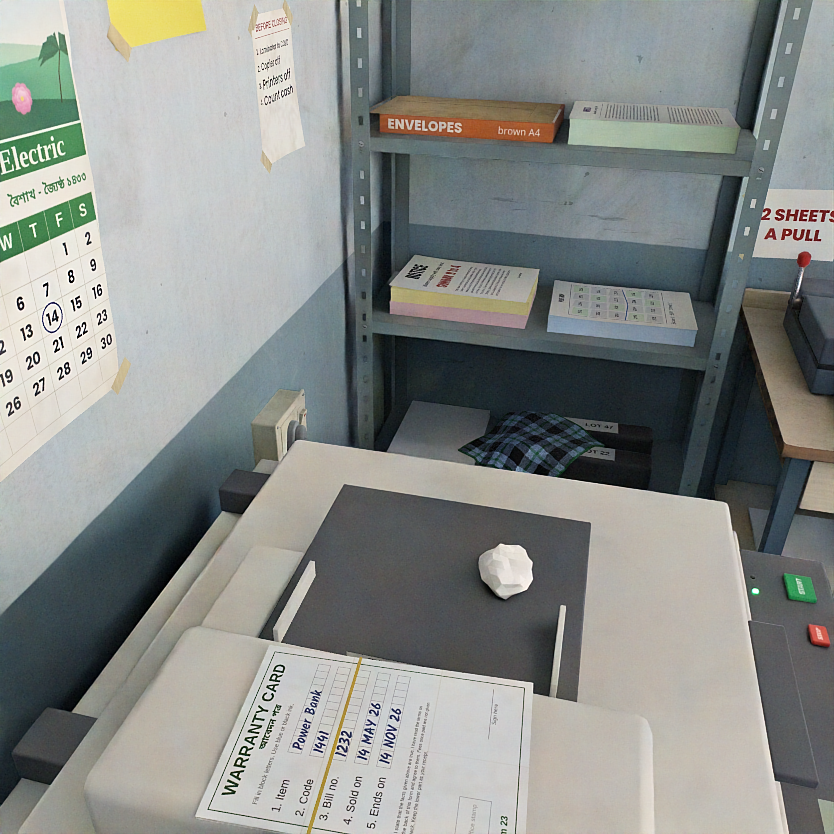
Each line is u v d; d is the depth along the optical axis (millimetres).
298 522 910
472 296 1658
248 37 1106
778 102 1309
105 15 798
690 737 666
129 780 530
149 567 1030
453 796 521
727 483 1986
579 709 586
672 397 1956
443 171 1821
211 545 950
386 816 508
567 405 2036
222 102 1058
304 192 1389
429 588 729
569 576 746
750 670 730
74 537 862
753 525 1821
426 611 703
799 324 1554
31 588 802
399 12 1674
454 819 507
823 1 1494
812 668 821
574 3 1594
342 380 1760
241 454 1272
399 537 792
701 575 842
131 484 961
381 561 760
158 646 745
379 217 1879
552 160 1443
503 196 1816
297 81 1295
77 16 757
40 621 824
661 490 1818
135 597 1006
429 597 719
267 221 1251
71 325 807
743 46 1560
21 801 661
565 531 804
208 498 1175
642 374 1946
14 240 712
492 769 538
